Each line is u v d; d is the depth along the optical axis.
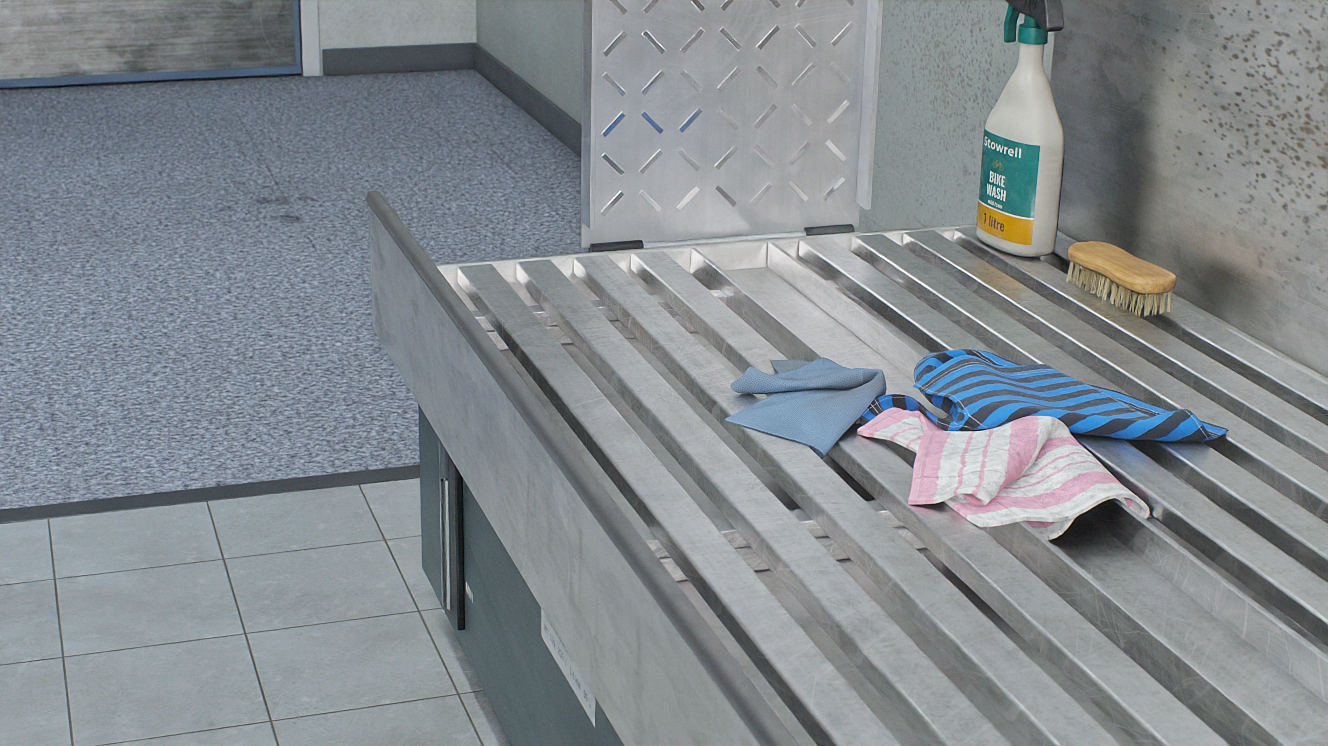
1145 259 2.133
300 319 3.221
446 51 5.110
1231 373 1.850
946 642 1.348
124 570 2.339
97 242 3.606
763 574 1.556
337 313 3.254
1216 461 1.645
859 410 1.698
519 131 4.500
